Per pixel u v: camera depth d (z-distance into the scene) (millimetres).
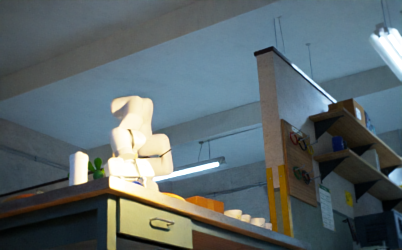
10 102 6903
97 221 2120
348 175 4673
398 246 4492
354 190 4905
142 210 2251
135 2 5722
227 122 8143
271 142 3894
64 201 2209
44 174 8479
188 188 10913
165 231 2344
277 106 3945
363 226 4668
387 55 5413
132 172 2395
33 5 5680
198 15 5703
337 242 4300
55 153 8756
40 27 6040
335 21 6226
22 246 2335
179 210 2419
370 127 5017
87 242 2205
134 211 2210
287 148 3861
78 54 6417
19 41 6268
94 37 6272
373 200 5296
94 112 8046
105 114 8126
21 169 8144
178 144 8466
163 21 5914
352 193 4843
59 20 5941
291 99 4177
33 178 8289
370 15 6154
